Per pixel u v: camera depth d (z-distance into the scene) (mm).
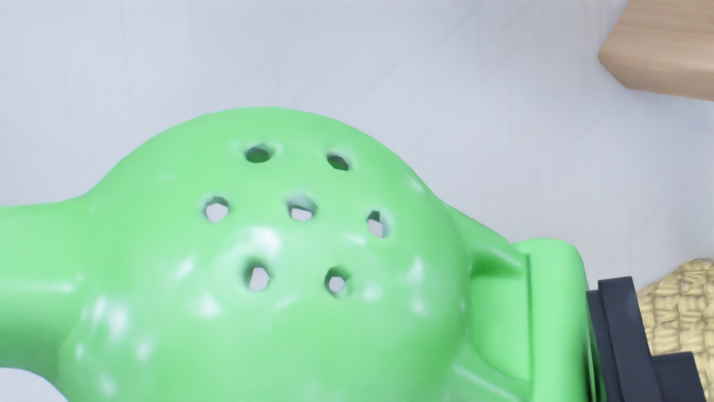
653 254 576
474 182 523
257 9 467
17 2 425
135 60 447
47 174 437
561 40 535
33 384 444
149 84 451
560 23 534
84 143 442
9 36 425
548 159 540
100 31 440
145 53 448
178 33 453
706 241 590
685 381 260
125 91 447
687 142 577
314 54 480
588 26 541
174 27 452
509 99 526
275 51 472
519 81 527
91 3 437
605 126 553
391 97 499
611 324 260
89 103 441
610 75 550
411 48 500
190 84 458
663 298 553
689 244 585
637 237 570
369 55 492
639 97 560
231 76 465
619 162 559
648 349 254
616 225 563
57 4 431
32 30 428
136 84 448
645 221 571
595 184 554
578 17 538
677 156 575
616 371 253
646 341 256
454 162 517
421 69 504
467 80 515
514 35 523
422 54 503
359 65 490
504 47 522
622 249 566
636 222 568
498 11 518
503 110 525
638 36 534
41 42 430
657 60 522
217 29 460
